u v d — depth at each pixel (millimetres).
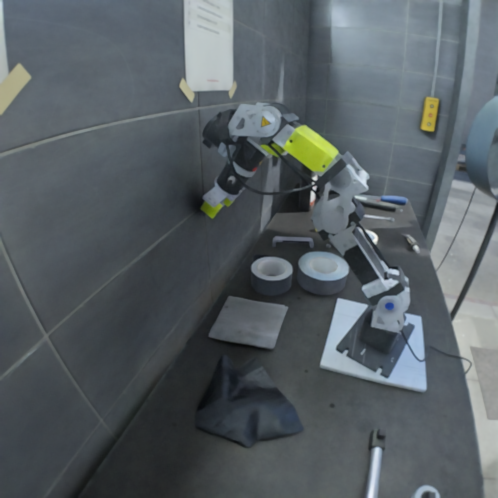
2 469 211
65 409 314
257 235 1070
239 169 506
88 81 278
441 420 418
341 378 522
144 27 332
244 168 506
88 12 243
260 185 997
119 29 293
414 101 1353
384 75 1346
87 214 325
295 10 1032
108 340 393
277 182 1224
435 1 1051
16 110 207
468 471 325
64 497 298
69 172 287
